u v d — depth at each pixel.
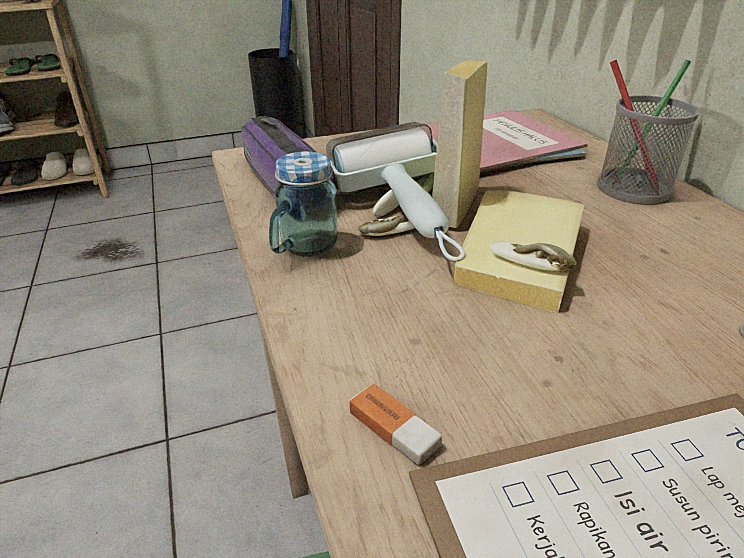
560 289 0.435
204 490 1.140
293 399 0.368
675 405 0.359
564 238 0.491
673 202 0.603
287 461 1.047
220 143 2.641
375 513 0.298
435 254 0.517
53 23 1.897
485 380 0.381
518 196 0.554
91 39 2.225
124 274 1.814
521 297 0.450
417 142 0.595
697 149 0.646
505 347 0.409
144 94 2.408
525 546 0.277
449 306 0.451
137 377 1.416
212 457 1.209
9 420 1.298
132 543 1.044
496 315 0.440
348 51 1.817
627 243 0.531
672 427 0.339
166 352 1.495
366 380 0.382
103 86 2.335
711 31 0.598
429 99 1.314
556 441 0.332
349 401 0.352
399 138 0.594
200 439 1.250
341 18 1.804
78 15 2.165
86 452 1.221
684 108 0.587
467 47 1.099
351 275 0.490
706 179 0.643
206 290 1.734
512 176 0.663
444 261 0.507
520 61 0.942
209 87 2.484
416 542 0.284
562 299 0.457
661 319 0.434
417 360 0.398
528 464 0.318
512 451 0.326
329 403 0.365
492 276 0.453
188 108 2.503
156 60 2.350
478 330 0.425
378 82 1.595
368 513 0.298
